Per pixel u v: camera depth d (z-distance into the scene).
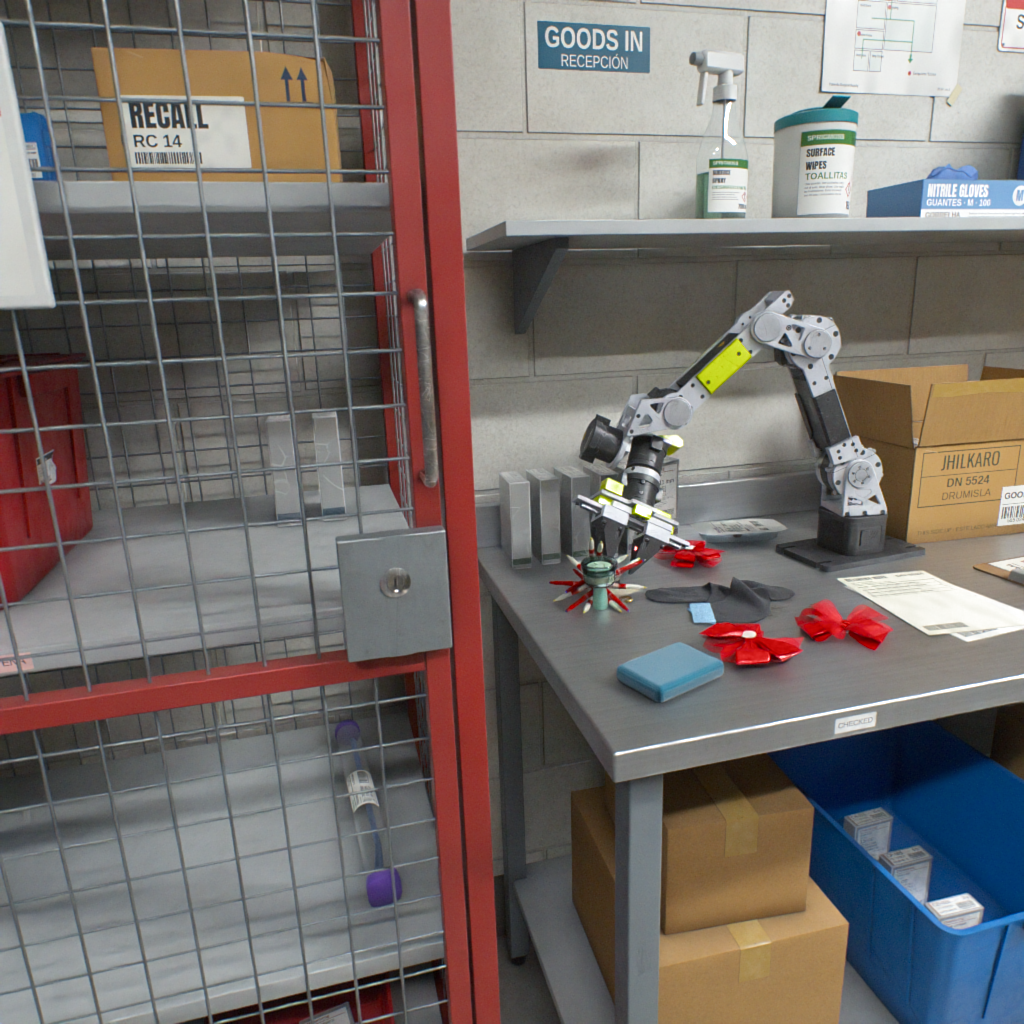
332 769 0.757
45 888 0.996
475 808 0.803
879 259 1.484
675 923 1.066
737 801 1.072
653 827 0.808
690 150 1.332
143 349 1.152
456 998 0.857
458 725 0.773
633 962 0.849
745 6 1.295
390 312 1.122
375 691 0.747
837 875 1.291
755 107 1.343
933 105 1.433
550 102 1.252
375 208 0.672
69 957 0.886
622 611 1.071
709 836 1.037
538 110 1.250
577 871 1.399
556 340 1.355
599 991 1.267
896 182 1.452
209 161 0.808
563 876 1.524
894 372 1.481
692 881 1.053
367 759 1.257
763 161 1.372
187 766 1.255
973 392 1.238
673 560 1.273
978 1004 1.115
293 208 0.655
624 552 1.323
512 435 1.378
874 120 1.408
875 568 1.203
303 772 1.227
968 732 1.877
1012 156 1.504
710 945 1.051
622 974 0.870
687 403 1.155
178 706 0.690
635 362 1.405
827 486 1.253
